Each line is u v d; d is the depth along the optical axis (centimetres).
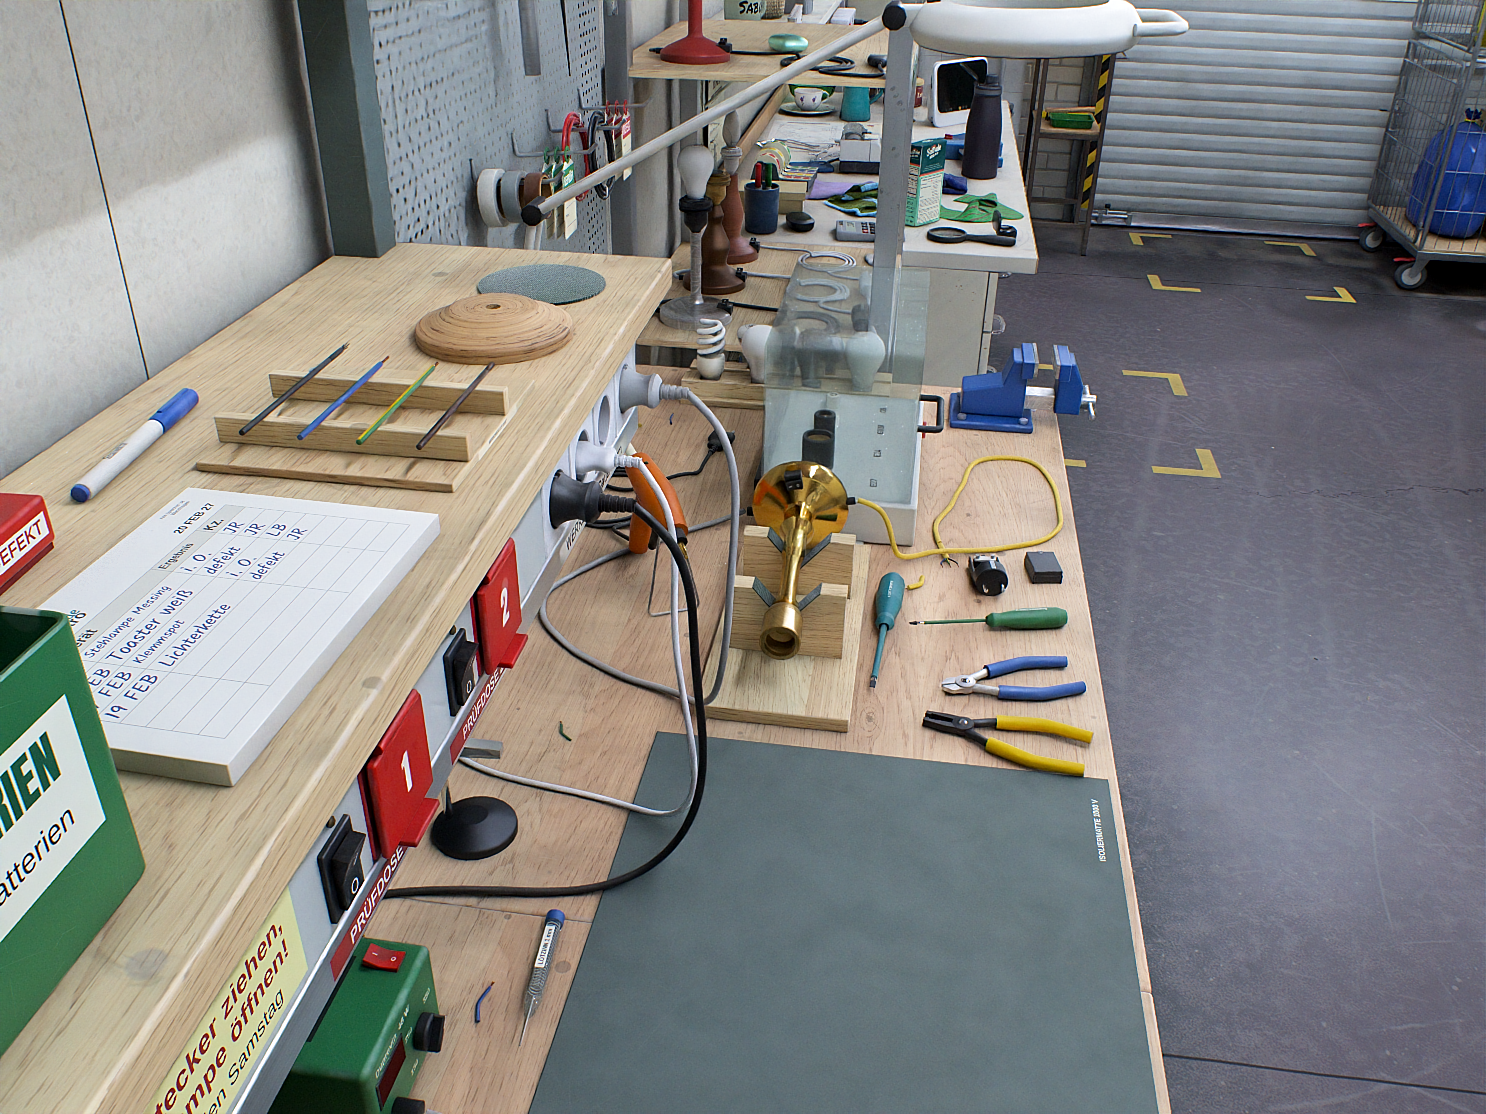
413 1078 82.8
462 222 128.6
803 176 297.7
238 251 92.5
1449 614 306.2
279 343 85.7
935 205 273.1
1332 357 459.6
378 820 56.9
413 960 82.6
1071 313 496.3
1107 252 571.3
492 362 76.5
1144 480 367.6
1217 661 286.9
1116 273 543.6
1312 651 291.1
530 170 149.0
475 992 91.0
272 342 85.8
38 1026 36.7
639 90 213.5
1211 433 397.8
